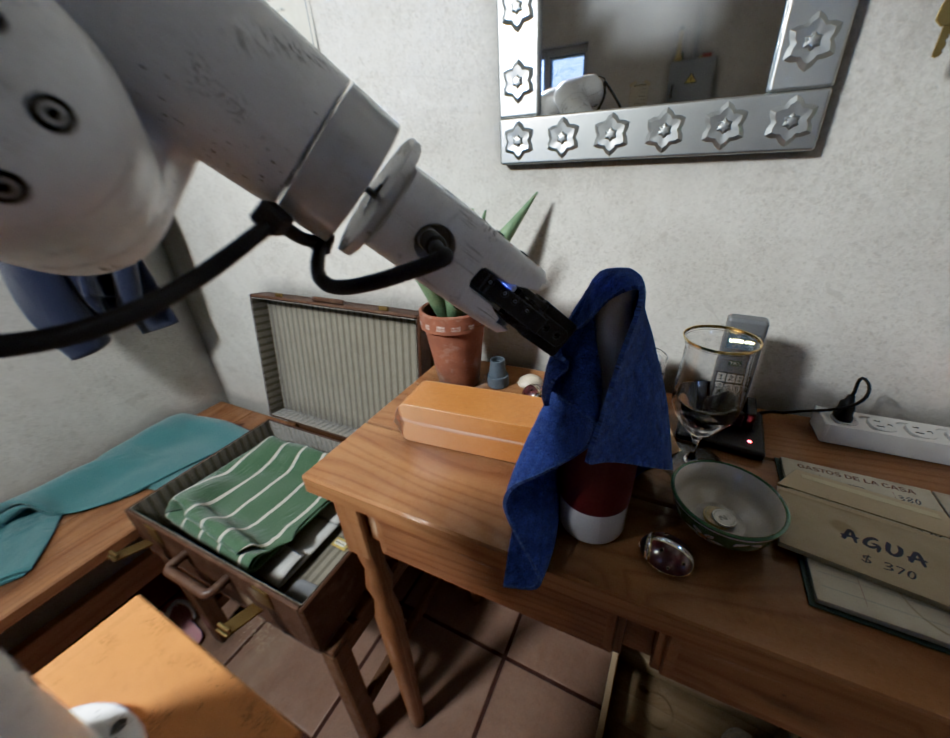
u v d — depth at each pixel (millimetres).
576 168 600
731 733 796
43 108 90
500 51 558
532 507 384
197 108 150
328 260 905
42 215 99
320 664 1011
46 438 997
